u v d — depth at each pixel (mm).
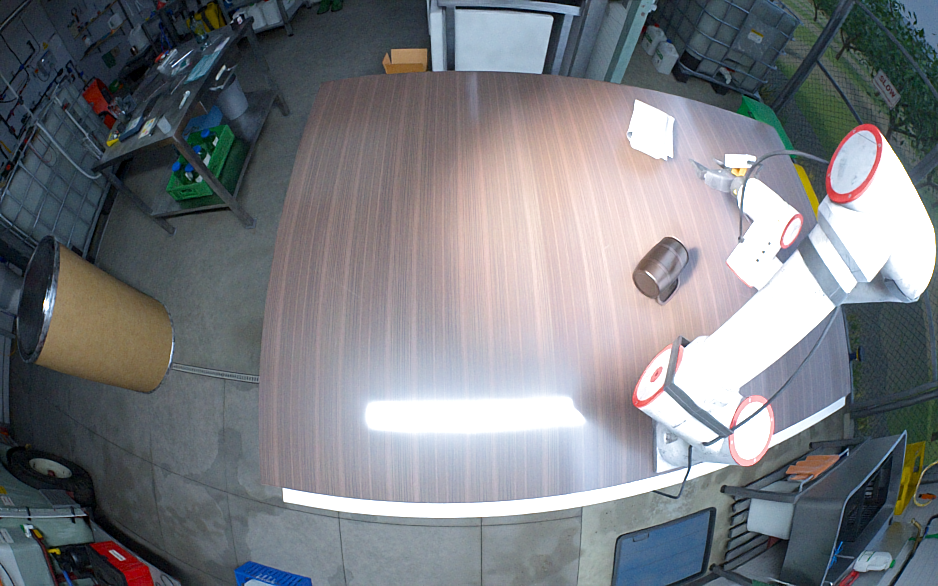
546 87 922
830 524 470
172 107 1003
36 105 1206
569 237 753
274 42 2347
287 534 1177
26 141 693
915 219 115
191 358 1439
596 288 715
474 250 738
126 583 407
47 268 637
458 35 1264
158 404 1334
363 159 817
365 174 801
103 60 1972
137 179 1852
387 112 873
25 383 1149
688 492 1259
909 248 130
